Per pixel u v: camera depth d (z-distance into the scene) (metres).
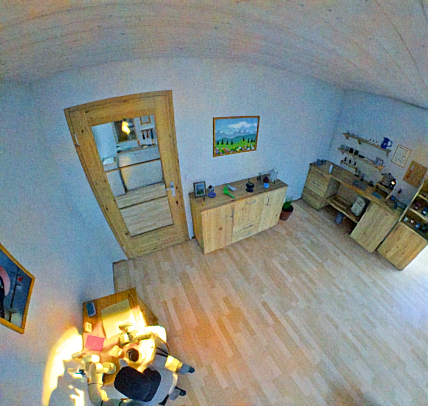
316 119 2.502
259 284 2.094
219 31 0.652
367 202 2.683
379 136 2.153
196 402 1.060
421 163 1.658
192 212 2.341
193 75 1.426
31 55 0.416
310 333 1.547
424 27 0.185
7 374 0.256
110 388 0.821
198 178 2.155
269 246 2.602
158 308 1.813
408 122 1.658
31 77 0.707
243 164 2.359
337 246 2.547
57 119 1.077
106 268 1.931
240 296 1.968
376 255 2.325
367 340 1.353
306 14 0.380
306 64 1.233
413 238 1.734
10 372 0.273
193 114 1.665
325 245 2.578
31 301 0.579
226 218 2.169
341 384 1.059
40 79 0.829
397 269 2.047
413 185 1.839
